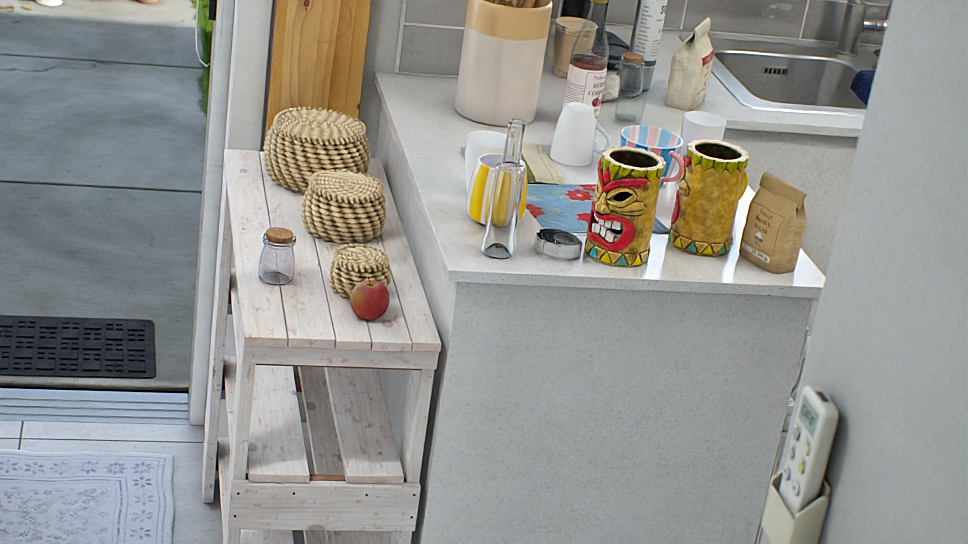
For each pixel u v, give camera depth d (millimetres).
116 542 3241
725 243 2680
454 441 2651
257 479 2626
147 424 3669
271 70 3253
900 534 1303
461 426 2641
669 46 3775
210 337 3605
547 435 2678
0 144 5031
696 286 2584
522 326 2580
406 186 3016
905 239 1316
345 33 3244
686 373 2672
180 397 3793
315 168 3006
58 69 5719
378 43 3299
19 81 5557
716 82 3567
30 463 3447
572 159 2970
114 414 3686
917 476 1279
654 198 2566
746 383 2702
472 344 2578
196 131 5354
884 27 3889
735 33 3940
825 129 3394
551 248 2579
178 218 4708
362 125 3094
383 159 3295
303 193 3043
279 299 2631
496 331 2575
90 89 5579
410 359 2576
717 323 2641
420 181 2807
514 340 2588
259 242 2819
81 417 3656
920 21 1307
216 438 3353
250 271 2710
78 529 3263
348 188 2851
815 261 3553
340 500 2666
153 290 4273
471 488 2697
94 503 3352
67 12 6321
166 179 4957
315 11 3214
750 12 3922
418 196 2772
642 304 2601
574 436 2688
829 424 1402
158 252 4485
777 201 2634
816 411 1409
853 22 3864
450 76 3346
